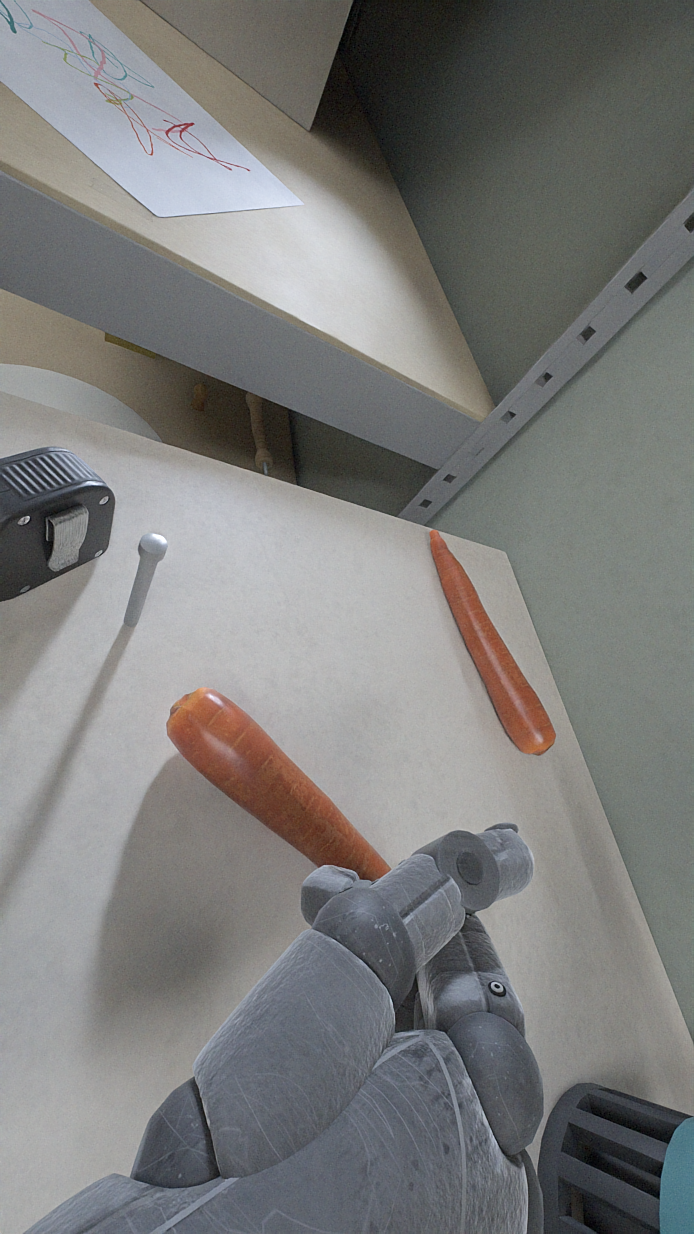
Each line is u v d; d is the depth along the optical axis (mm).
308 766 205
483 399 412
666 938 265
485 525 432
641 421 316
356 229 455
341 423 372
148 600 203
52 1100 121
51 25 313
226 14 451
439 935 95
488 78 519
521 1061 78
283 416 922
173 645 199
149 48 391
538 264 417
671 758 274
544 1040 202
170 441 728
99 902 145
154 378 778
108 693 176
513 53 487
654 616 292
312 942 87
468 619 297
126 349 776
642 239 333
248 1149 62
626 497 318
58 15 326
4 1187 111
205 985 149
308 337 307
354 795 210
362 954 85
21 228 238
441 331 442
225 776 164
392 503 577
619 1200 150
